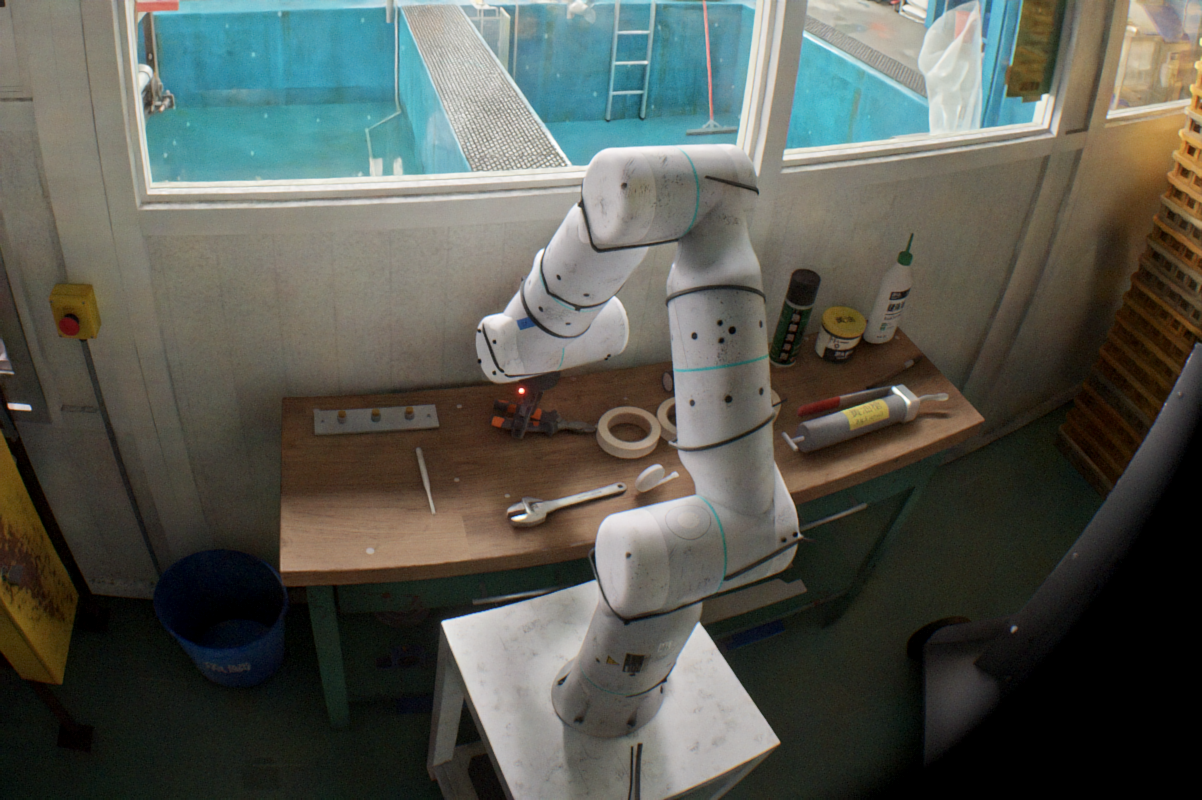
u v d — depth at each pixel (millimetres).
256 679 1379
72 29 1150
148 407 1399
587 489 1143
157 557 1592
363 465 1215
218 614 1569
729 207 765
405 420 1318
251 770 1159
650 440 1212
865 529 1699
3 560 928
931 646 1140
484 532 1067
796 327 1359
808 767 1007
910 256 1358
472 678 833
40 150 1230
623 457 1206
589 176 808
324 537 1058
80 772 1069
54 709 1088
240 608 1580
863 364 1358
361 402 1373
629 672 672
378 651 1355
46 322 1341
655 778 632
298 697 1377
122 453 1464
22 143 1223
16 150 1226
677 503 683
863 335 1440
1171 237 1388
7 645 933
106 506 1519
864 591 1483
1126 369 1491
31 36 1146
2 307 1284
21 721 1168
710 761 640
